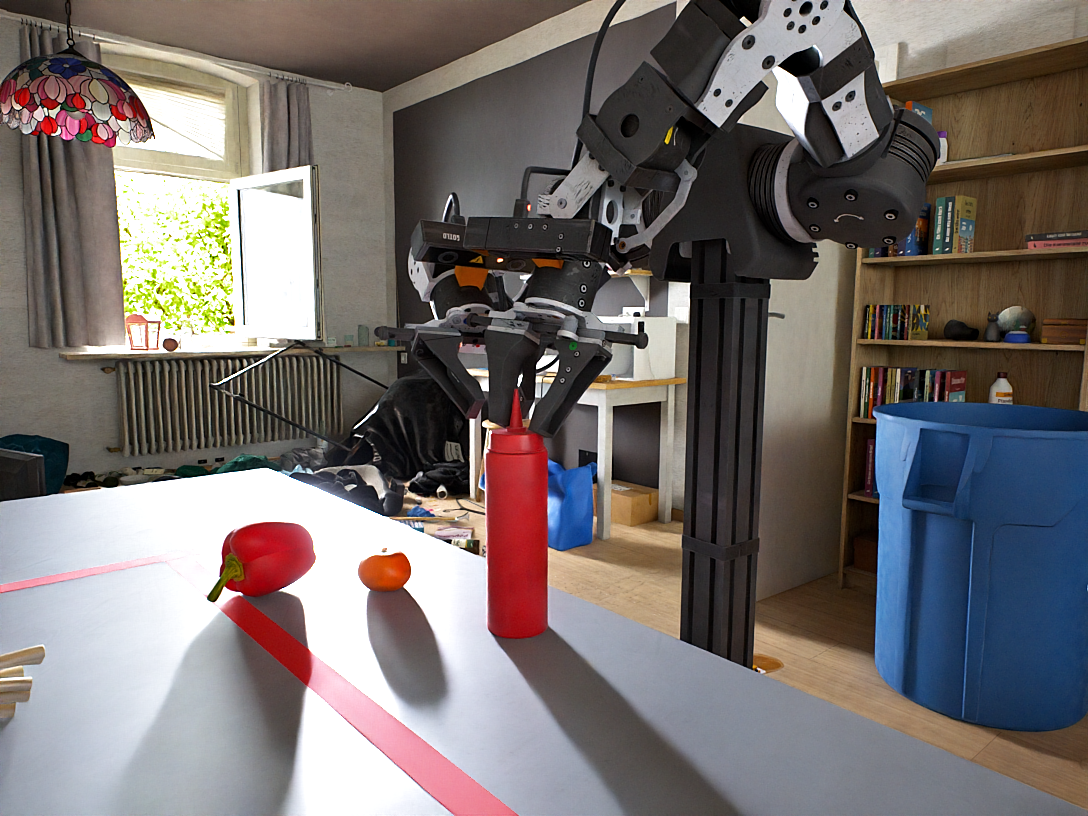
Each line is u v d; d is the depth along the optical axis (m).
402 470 4.815
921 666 2.040
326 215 5.628
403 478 4.870
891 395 2.748
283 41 4.748
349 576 0.780
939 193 2.805
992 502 1.861
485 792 0.429
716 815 0.411
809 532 2.958
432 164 5.372
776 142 0.784
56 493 4.254
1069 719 1.944
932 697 2.023
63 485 4.620
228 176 5.372
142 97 4.940
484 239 0.611
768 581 2.817
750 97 0.573
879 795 0.429
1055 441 1.799
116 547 0.873
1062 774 1.761
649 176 0.603
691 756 0.465
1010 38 2.622
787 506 2.844
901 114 0.645
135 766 0.452
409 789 0.432
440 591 0.739
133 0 4.149
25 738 0.482
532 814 0.411
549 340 0.745
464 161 5.080
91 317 4.583
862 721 0.507
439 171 5.313
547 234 0.576
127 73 4.880
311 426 5.531
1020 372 2.649
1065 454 1.802
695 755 0.467
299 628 0.651
